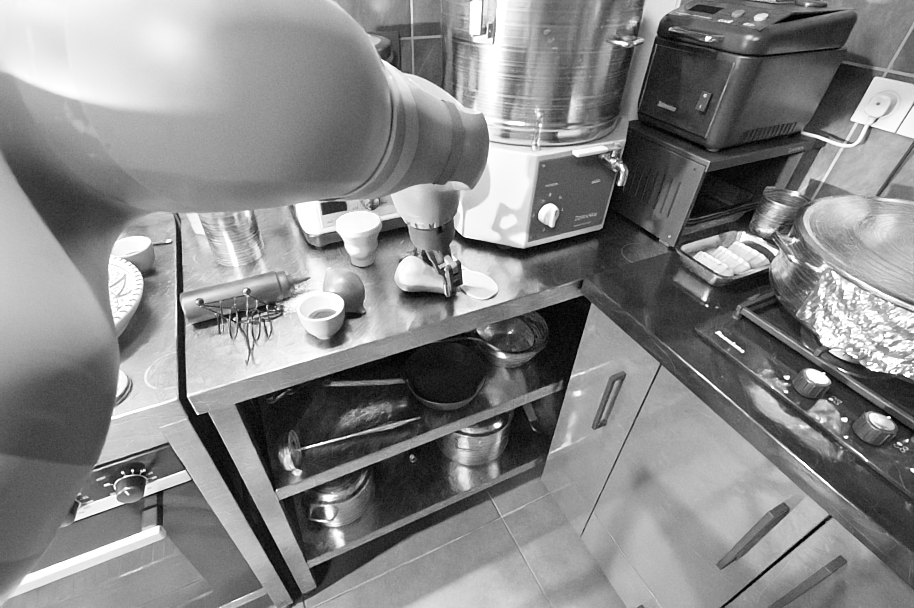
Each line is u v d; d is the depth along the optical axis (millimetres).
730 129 836
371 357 765
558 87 778
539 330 1175
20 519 154
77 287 189
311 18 194
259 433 1530
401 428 1010
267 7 180
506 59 763
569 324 1292
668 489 871
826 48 818
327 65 200
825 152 999
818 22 773
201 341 737
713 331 752
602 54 764
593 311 938
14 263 165
